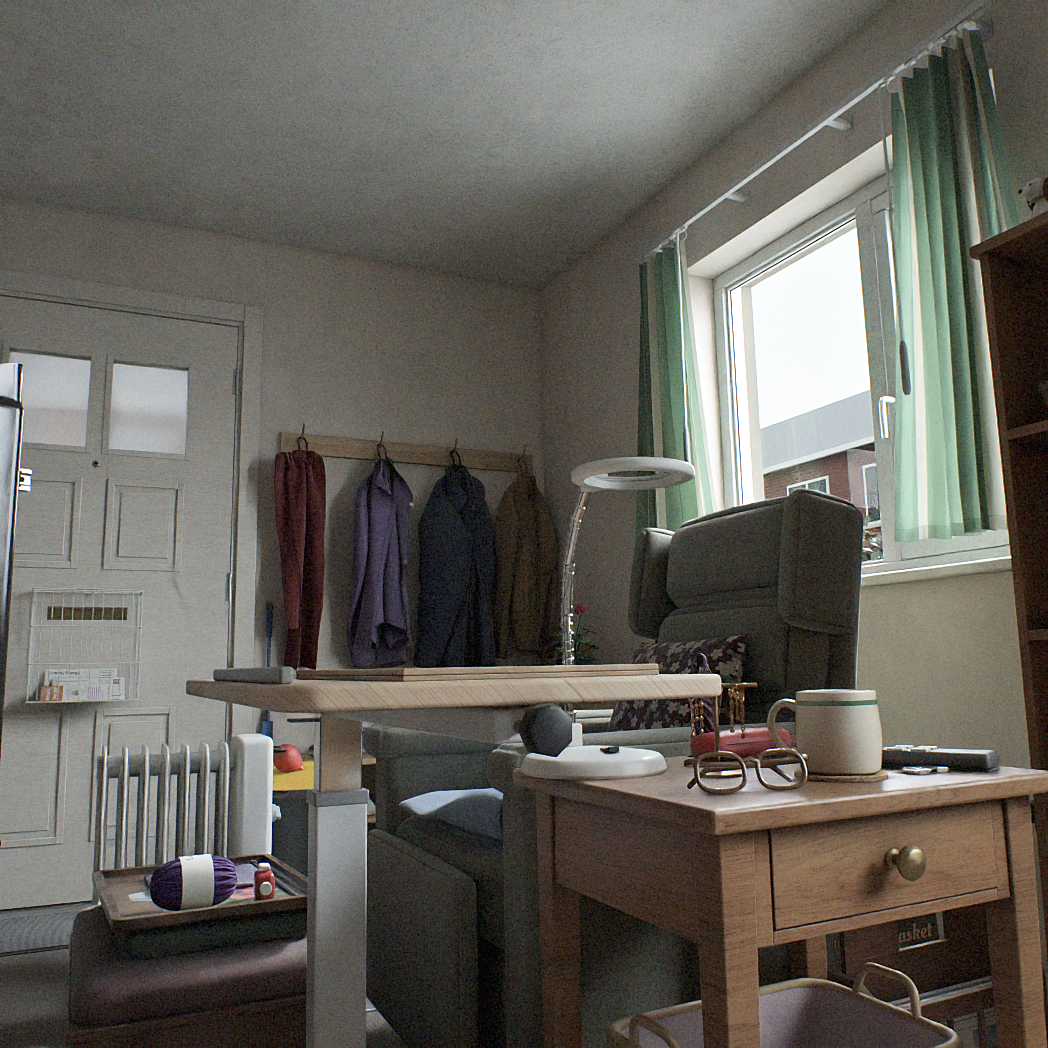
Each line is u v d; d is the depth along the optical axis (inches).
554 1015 42.84
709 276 122.82
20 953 95.59
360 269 146.12
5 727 115.17
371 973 67.22
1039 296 67.47
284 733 130.33
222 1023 47.42
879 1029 43.90
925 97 81.84
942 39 80.32
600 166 120.64
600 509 137.54
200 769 80.43
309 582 133.21
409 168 120.22
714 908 32.55
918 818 37.04
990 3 76.41
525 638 143.31
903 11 89.06
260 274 138.80
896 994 53.96
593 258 143.50
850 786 36.81
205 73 99.82
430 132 112.14
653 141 114.99
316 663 131.28
